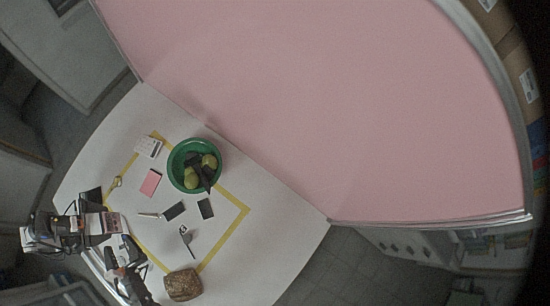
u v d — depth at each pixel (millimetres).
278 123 426
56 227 267
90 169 805
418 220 267
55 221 298
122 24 455
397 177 252
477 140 74
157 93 922
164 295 649
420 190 217
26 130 1381
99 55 1444
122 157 823
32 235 254
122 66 1844
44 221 276
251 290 664
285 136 454
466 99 69
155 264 690
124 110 897
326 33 165
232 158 821
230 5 211
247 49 281
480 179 83
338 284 1324
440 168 153
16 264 1030
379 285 1273
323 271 1372
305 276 1367
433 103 115
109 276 284
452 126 105
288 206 764
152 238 722
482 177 78
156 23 356
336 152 351
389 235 958
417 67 107
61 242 529
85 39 1151
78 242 641
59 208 738
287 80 287
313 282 1346
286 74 276
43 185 1516
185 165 750
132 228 731
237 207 764
